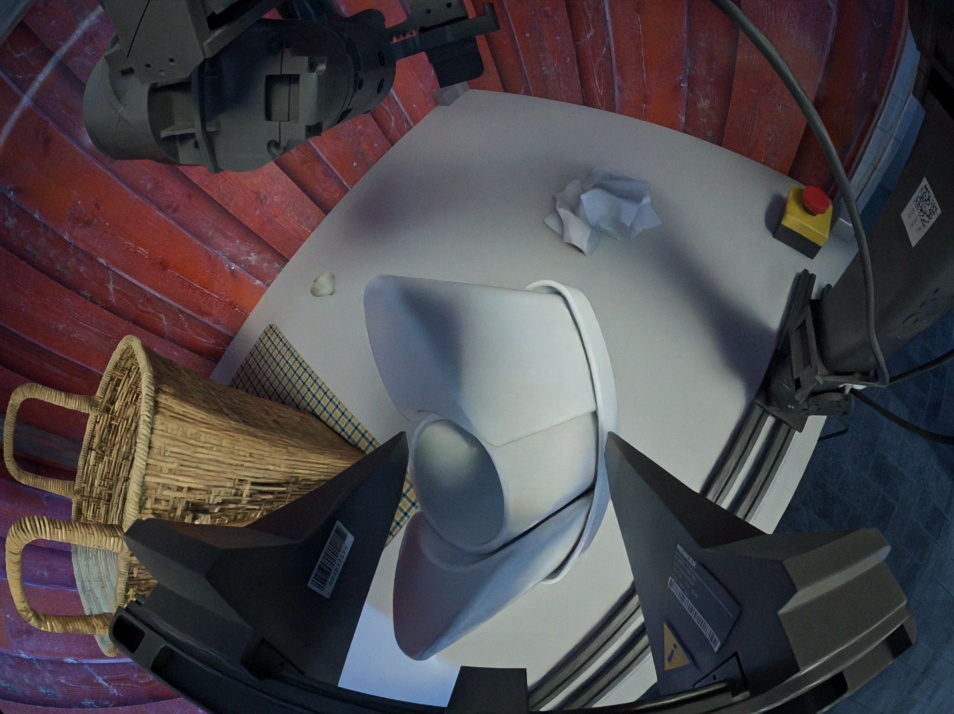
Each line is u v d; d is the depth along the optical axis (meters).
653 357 0.381
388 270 0.559
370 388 0.486
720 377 0.346
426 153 0.656
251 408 0.337
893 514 0.621
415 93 0.667
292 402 0.521
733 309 0.366
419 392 0.089
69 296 0.327
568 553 0.124
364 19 0.135
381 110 0.635
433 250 0.544
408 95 0.658
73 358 0.363
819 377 0.171
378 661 0.333
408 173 0.647
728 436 0.321
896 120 0.161
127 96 0.066
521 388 0.091
